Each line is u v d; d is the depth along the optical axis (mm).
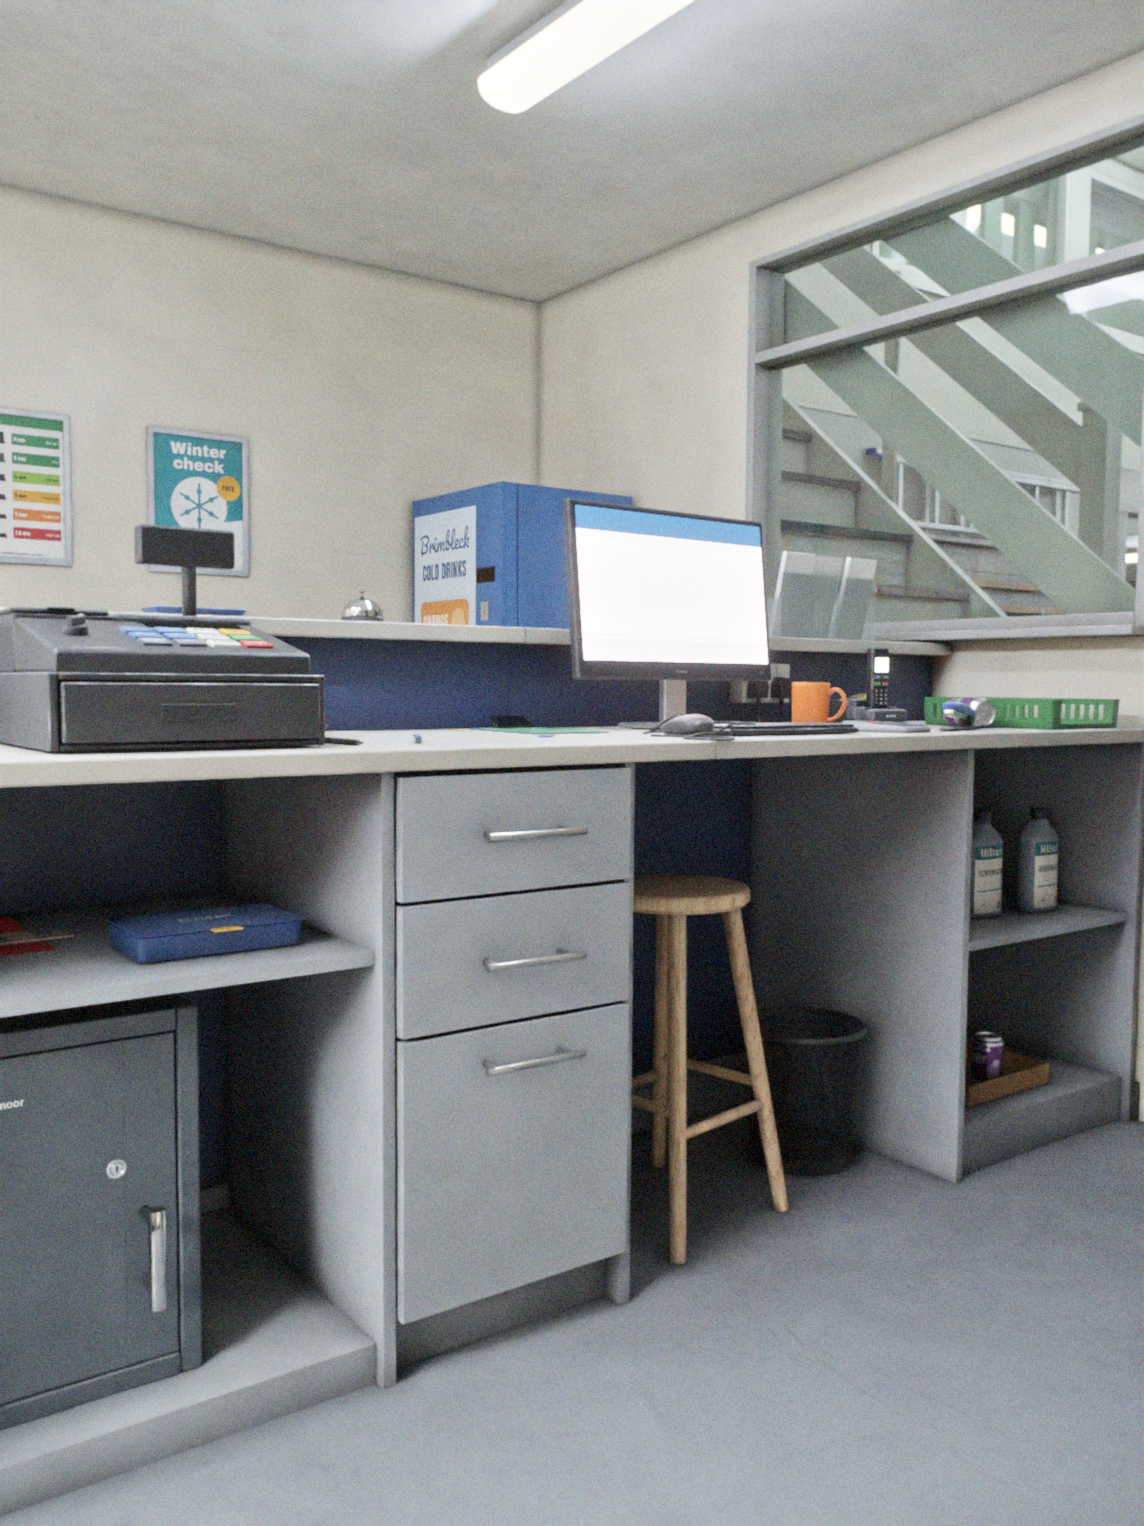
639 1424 1695
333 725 2320
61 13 2682
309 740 1723
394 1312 1777
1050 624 3033
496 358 4620
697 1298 2044
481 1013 1812
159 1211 1614
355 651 2337
